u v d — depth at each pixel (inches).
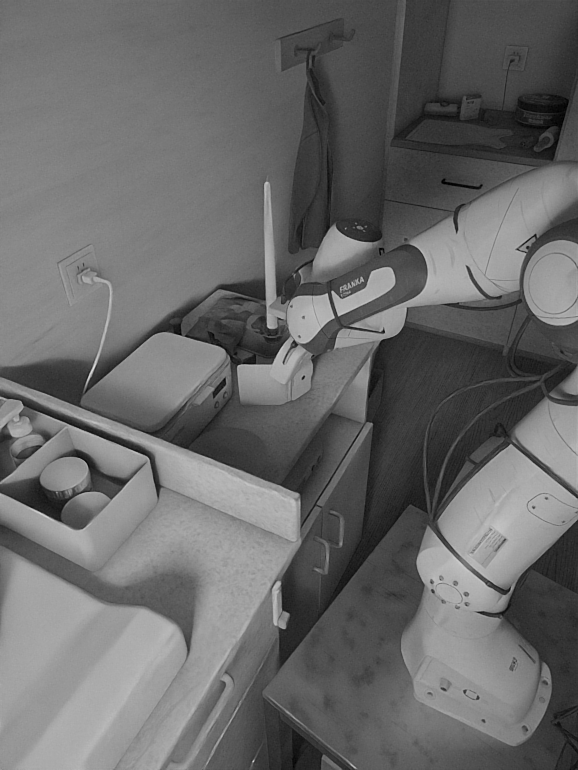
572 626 37.55
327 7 62.27
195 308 54.31
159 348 42.28
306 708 33.90
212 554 29.79
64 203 38.54
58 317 40.89
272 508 29.31
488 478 24.65
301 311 31.07
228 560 29.51
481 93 100.19
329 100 68.94
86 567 28.85
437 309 101.19
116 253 44.24
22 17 32.34
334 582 62.53
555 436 21.71
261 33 52.90
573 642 36.74
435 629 32.22
